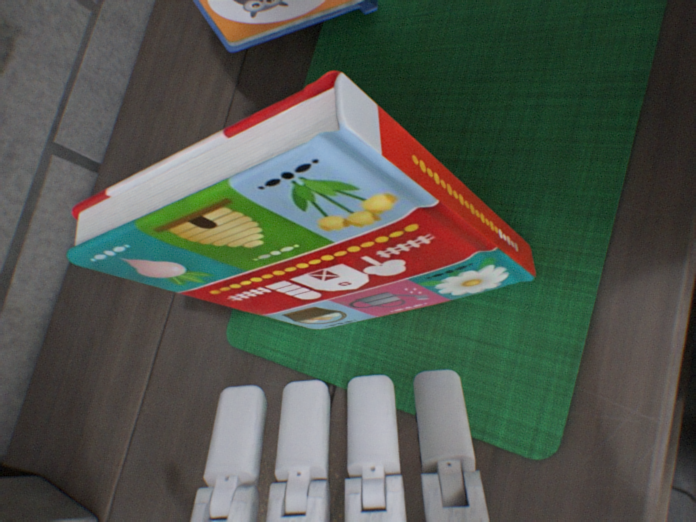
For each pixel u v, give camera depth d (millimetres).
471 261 298
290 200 216
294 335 433
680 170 312
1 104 602
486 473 328
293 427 158
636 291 309
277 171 197
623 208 324
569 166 346
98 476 524
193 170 225
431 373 166
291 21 450
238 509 142
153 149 617
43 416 601
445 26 429
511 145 372
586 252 327
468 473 143
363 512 137
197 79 604
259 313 363
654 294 303
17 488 522
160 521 464
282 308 352
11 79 607
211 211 220
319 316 376
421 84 428
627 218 321
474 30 413
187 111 599
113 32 690
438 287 331
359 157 196
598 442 300
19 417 627
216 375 472
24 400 630
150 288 554
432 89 421
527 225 351
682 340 312
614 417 299
